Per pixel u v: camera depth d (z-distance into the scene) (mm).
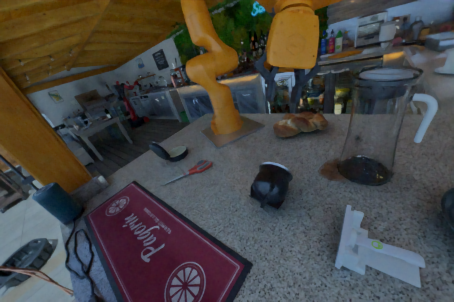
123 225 501
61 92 6039
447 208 283
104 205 618
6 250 1932
